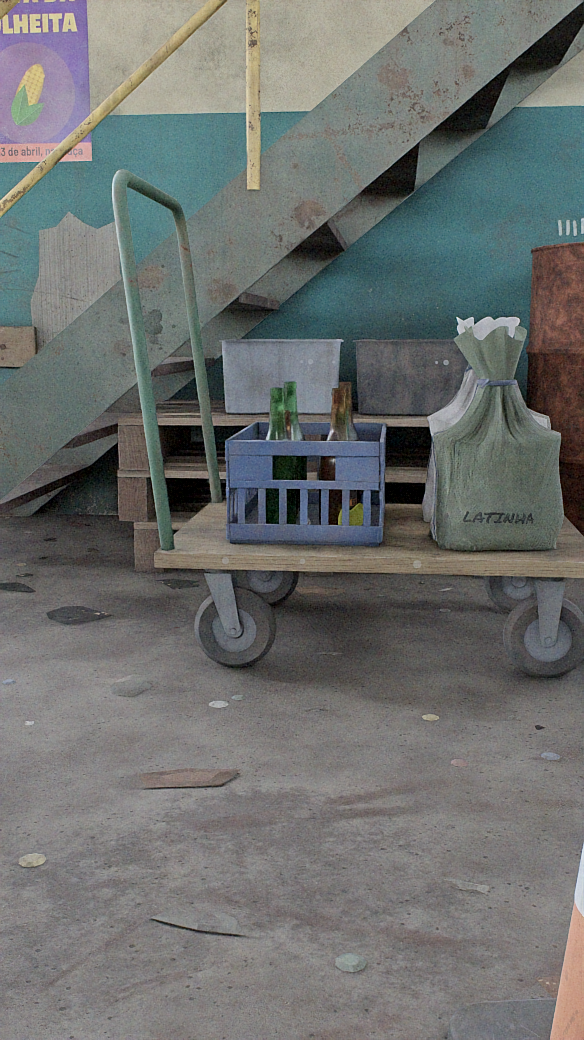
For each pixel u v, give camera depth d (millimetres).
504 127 3309
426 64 2406
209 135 3405
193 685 1901
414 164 2782
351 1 3288
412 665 2016
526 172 3327
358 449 1928
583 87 3266
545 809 1408
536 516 1917
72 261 3522
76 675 1956
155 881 1223
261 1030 962
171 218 3465
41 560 2939
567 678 1941
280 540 1974
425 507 2224
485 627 2276
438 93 2415
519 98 3237
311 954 1080
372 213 3344
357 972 1050
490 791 1463
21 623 2304
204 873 1241
